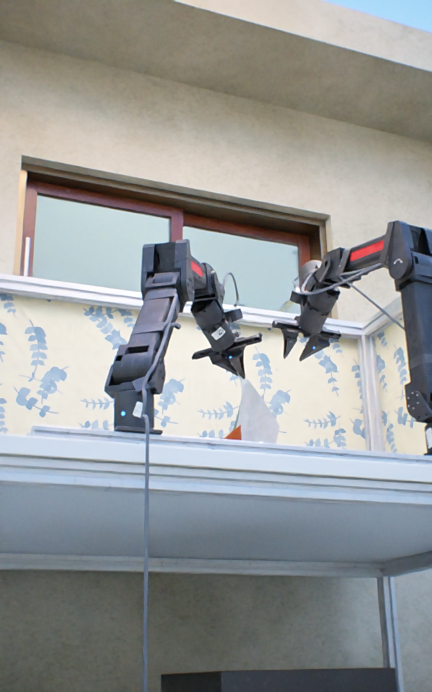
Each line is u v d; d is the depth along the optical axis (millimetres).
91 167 2675
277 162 2964
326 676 1553
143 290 1540
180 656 2271
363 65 2860
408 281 1608
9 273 2453
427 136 3244
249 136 2956
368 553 2183
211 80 2913
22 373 2234
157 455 1244
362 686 1571
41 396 2232
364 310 2891
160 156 2787
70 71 2766
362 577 2373
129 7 2590
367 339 2624
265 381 2490
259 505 1553
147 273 1583
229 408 2418
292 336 1907
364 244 1737
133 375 1312
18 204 2581
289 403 2494
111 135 2743
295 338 1910
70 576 2233
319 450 1358
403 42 2892
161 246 1582
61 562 2072
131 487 1224
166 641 2270
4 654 2110
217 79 2909
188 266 1552
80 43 2731
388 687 1589
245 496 1307
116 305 2382
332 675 1558
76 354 2306
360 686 1570
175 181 2777
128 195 2780
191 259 1650
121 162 2723
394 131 3210
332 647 2441
